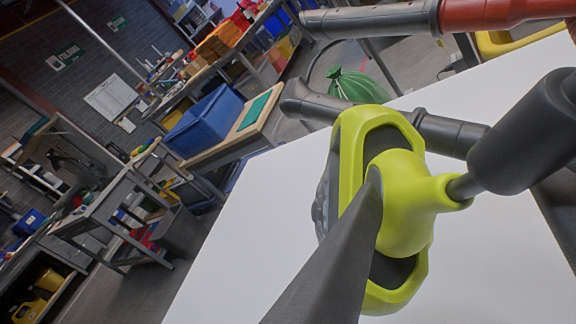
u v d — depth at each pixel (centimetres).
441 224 42.4
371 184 9.7
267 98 228.3
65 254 429.0
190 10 724.2
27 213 429.1
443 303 35.6
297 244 59.0
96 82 592.3
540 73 48.9
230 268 68.1
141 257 294.0
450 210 7.2
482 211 39.9
